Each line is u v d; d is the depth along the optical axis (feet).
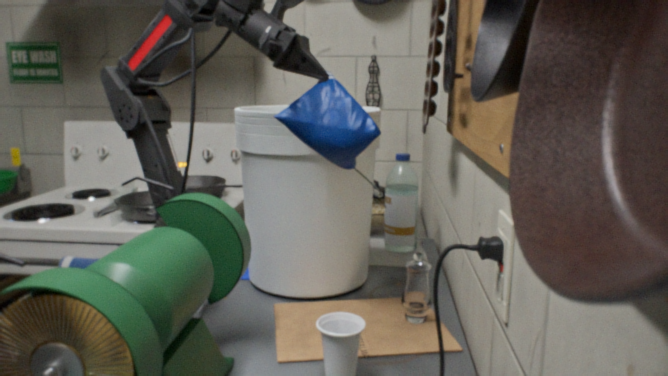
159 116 2.998
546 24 0.836
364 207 3.386
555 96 0.805
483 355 2.507
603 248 0.598
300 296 3.313
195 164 6.454
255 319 3.065
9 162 7.301
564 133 0.777
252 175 3.288
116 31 6.768
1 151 7.283
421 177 6.685
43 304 1.568
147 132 2.958
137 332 1.564
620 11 0.777
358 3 6.360
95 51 6.851
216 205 2.656
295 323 2.989
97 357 1.583
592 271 0.540
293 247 3.241
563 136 0.775
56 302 1.562
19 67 7.004
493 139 2.114
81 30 6.818
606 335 1.163
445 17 4.471
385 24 6.372
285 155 3.113
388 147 6.659
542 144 0.779
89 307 1.559
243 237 2.679
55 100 7.046
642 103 0.694
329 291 3.332
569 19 0.818
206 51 6.685
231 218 2.655
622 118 0.739
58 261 4.678
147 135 2.960
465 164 3.195
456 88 3.234
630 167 0.682
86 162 6.613
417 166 6.664
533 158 0.770
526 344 1.787
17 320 1.590
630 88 0.738
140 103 2.922
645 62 0.715
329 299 3.352
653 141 0.643
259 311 3.173
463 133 2.907
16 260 1.577
